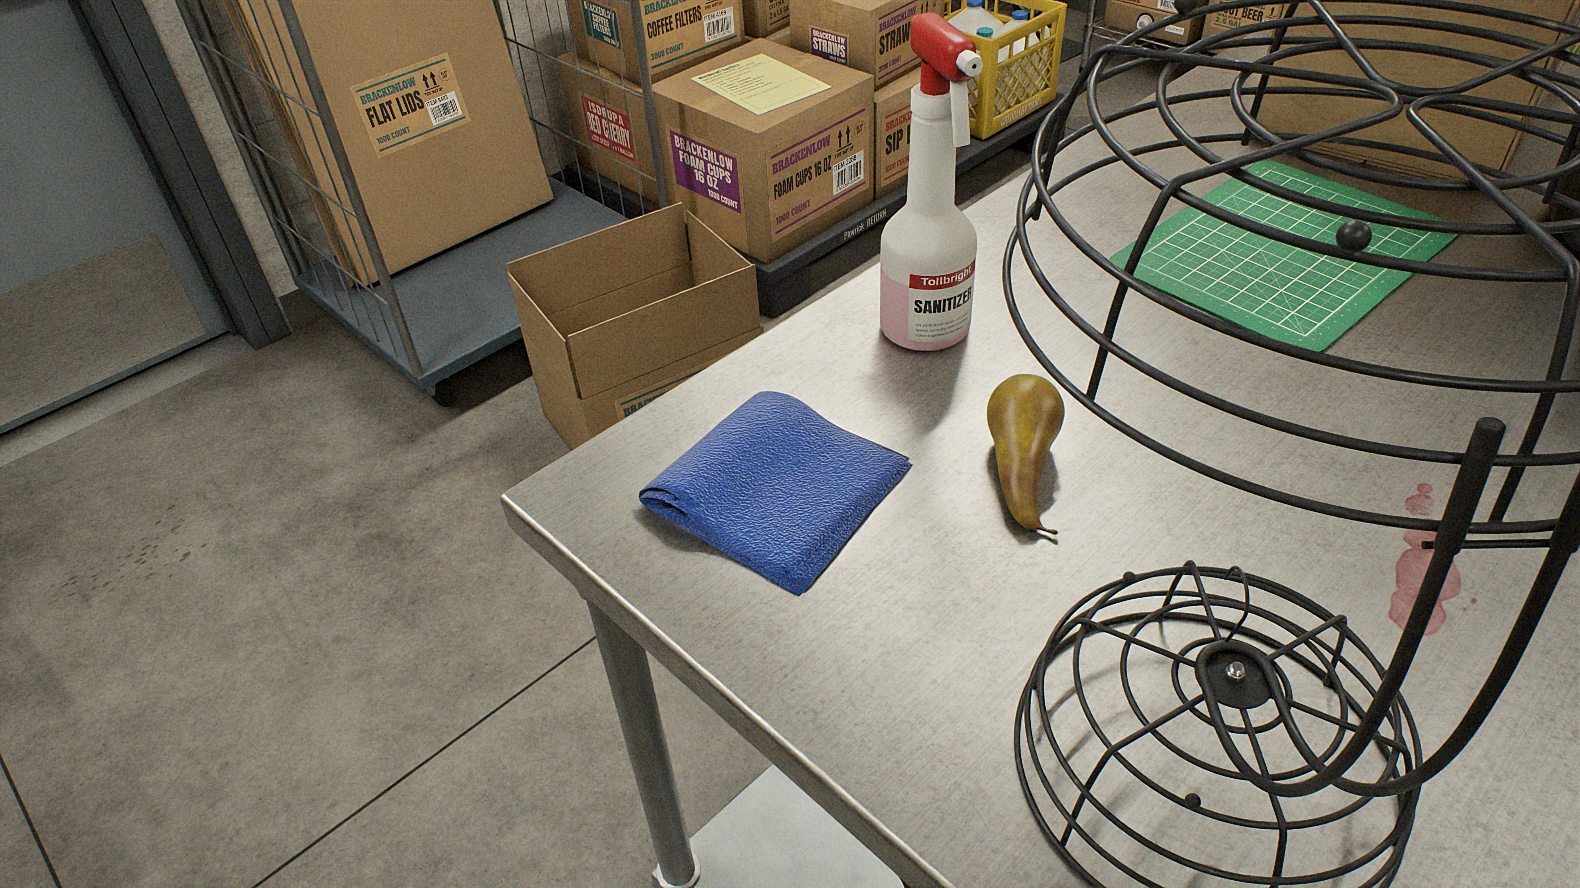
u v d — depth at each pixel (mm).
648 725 1034
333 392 2427
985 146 2865
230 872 1570
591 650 1841
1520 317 949
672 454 870
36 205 2203
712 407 913
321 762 1701
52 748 1747
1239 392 892
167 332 2508
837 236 2574
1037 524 779
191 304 2518
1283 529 775
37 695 1830
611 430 897
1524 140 1190
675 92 2438
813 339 979
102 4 2031
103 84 2190
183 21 2150
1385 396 878
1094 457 842
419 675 1820
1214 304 982
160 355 2522
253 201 2412
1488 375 892
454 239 2547
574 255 2131
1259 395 888
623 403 2020
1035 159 431
